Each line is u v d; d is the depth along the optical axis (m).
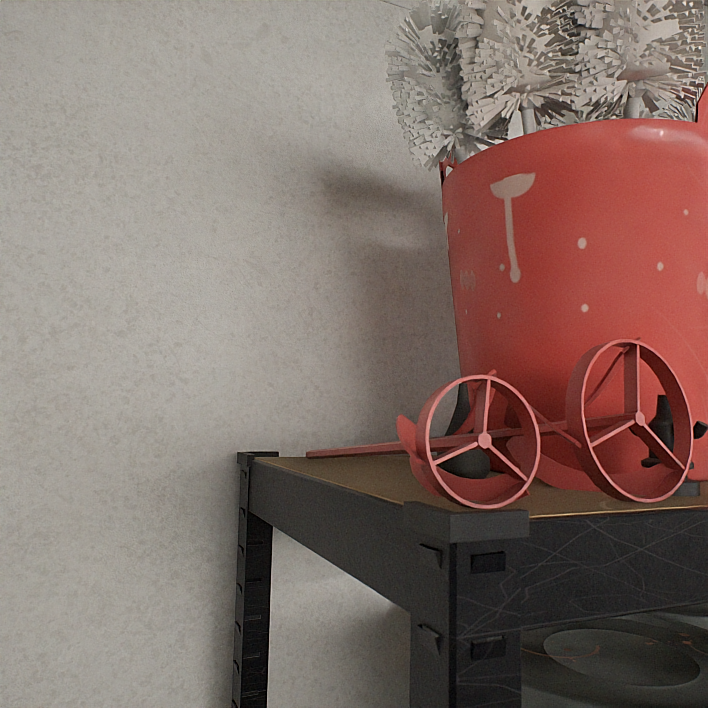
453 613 0.273
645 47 0.429
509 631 0.283
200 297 0.684
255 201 0.720
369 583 0.352
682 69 0.436
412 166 0.812
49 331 0.620
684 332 0.464
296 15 0.762
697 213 0.466
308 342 0.731
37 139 0.631
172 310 0.671
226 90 0.717
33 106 0.632
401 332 0.783
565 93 0.459
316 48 0.770
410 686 0.300
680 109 0.630
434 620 0.284
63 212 0.635
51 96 0.640
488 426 0.527
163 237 0.674
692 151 0.462
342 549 0.391
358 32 0.796
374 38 0.805
